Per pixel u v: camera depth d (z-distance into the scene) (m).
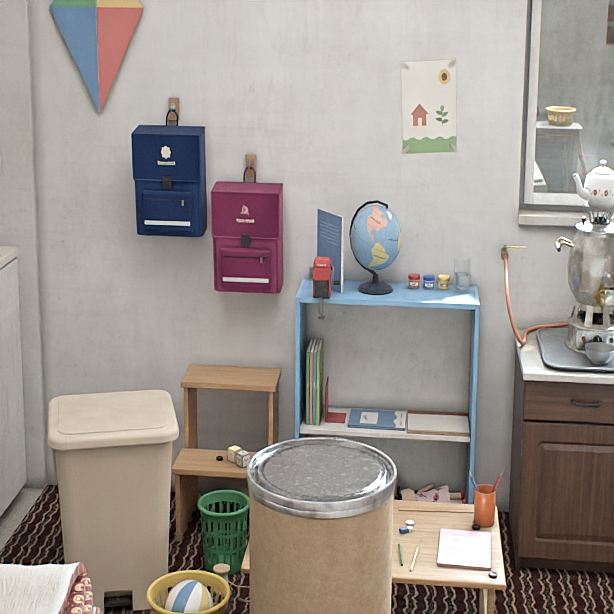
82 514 3.966
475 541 3.790
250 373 4.706
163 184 4.555
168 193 4.554
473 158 4.565
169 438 3.947
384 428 4.587
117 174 4.730
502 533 4.645
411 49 4.511
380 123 4.578
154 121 4.672
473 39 4.479
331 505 3.099
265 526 3.193
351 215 4.659
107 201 4.755
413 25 4.493
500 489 4.809
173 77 4.630
